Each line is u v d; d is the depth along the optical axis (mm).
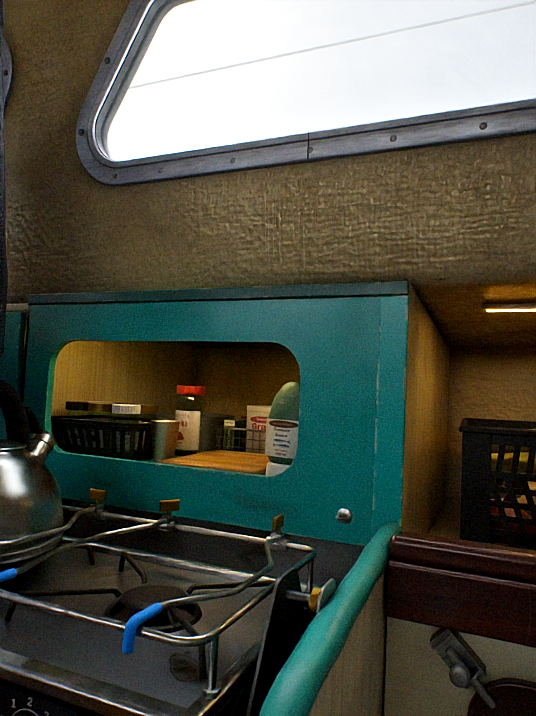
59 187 843
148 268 790
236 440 963
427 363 761
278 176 701
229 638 436
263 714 294
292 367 1182
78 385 921
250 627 458
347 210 669
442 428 964
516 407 1008
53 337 811
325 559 737
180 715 317
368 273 665
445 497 1028
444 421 995
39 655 394
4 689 364
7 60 859
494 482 625
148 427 817
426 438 766
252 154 707
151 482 723
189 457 792
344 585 428
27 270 883
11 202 884
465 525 632
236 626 459
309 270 694
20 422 617
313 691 313
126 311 761
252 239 722
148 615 348
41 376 815
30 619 453
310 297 650
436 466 889
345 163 666
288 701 297
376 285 617
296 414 696
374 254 660
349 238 671
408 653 503
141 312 751
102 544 648
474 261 616
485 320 811
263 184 710
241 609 376
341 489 621
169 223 770
